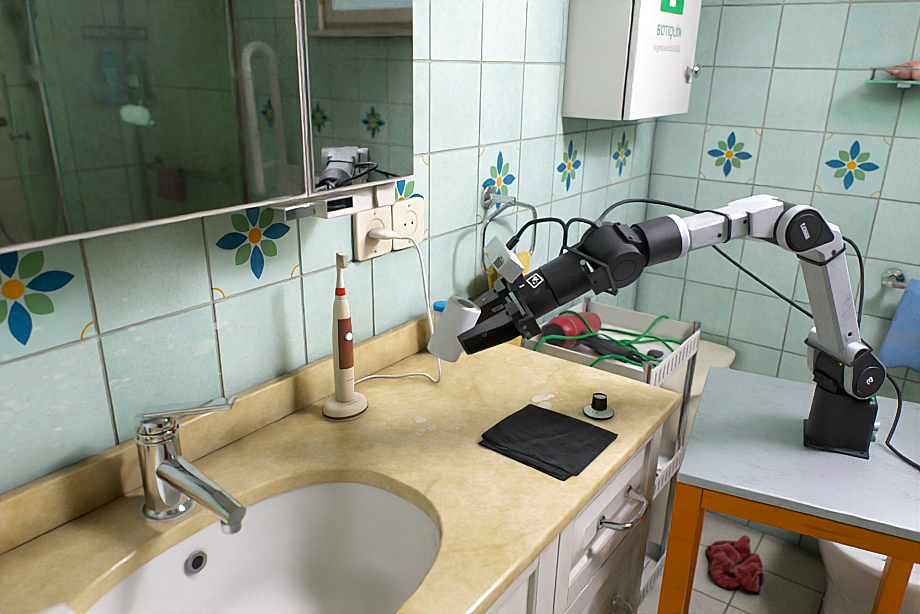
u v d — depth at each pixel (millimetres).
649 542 1882
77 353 765
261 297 958
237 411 944
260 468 892
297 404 1034
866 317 1793
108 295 779
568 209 1656
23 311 710
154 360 845
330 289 1063
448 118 1206
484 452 939
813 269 966
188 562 798
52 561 721
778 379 1297
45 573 704
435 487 860
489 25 1243
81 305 757
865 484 975
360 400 1031
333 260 1055
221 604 842
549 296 857
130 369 821
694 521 1007
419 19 1092
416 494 853
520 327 819
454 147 1238
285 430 984
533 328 818
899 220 1692
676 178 1989
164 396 867
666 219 875
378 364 1169
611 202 1852
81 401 781
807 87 1732
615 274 852
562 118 1535
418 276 1236
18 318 707
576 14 1447
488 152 1329
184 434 882
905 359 1697
